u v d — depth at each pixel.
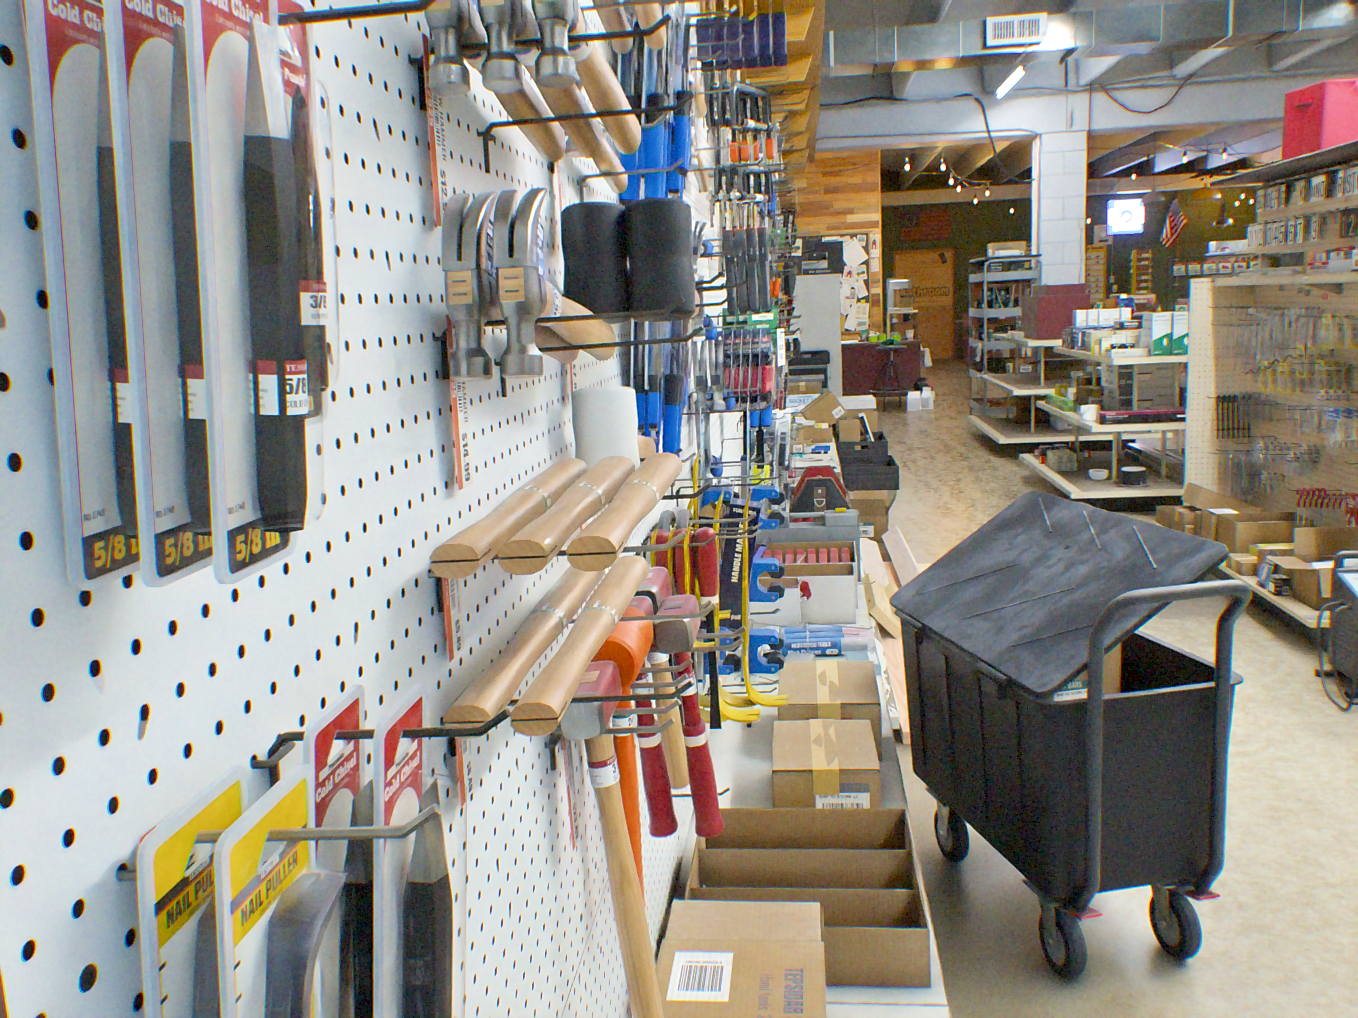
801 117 7.128
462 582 0.841
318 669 0.595
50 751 0.388
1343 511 4.552
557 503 0.829
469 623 0.856
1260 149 17.250
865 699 2.504
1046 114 10.767
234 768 0.459
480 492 0.894
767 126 2.850
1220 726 2.028
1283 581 4.192
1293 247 4.948
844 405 9.011
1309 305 4.806
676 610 1.324
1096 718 1.969
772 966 1.476
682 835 2.131
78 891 0.401
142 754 0.440
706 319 2.504
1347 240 4.463
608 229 1.125
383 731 0.500
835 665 2.741
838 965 1.694
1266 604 4.434
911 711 2.613
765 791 2.376
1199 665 2.184
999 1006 2.086
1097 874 2.022
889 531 5.764
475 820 0.858
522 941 0.982
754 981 1.446
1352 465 4.467
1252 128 15.336
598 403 1.152
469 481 0.832
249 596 0.525
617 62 1.631
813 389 10.274
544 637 0.882
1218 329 5.438
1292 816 2.765
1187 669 2.219
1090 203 20.398
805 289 11.707
